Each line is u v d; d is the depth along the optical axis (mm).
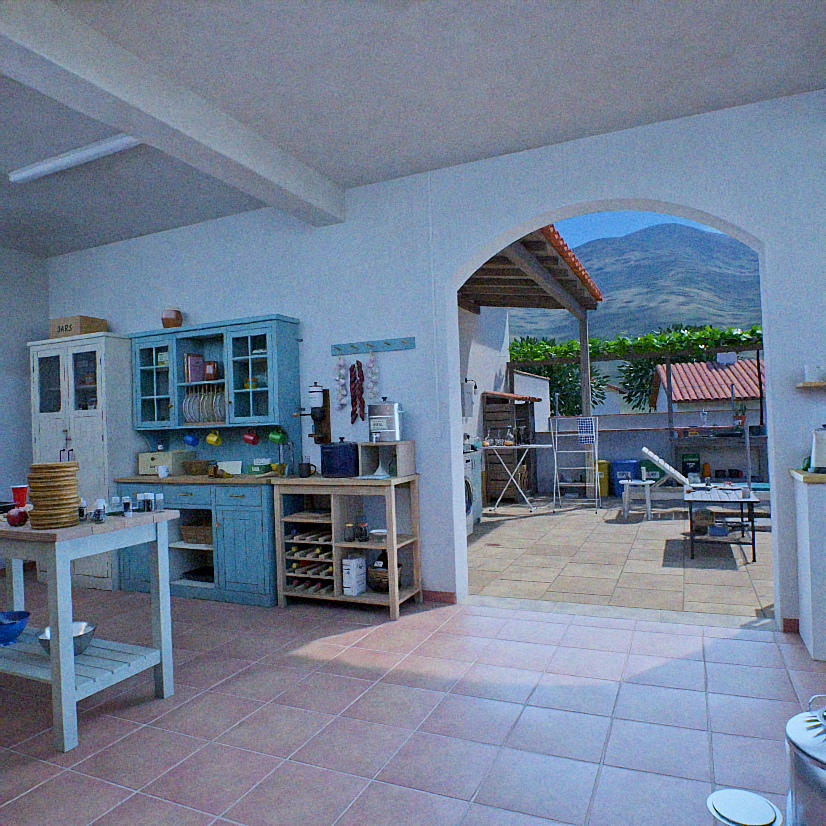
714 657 2987
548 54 2840
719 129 3408
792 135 3259
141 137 3003
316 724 2476
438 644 3333
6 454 5331
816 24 2647
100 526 2438
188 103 3009
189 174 4034
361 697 2713
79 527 2398
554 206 3793
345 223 4413
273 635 3571
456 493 4138
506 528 6821
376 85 3057
